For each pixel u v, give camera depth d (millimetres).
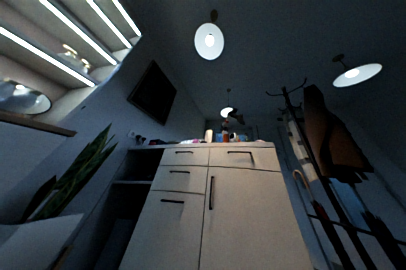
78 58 1010
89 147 795
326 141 883
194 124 2806
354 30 1628
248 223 654
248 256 606
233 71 2099
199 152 954
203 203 758
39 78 852
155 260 712
